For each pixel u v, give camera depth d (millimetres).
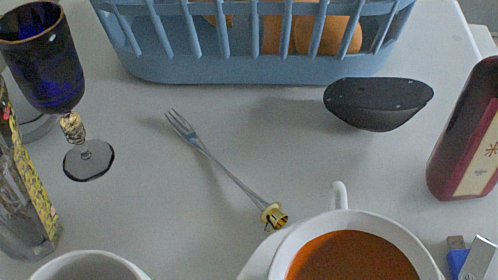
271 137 397
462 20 524
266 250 305
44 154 388
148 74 432
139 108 425
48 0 286
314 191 358
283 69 417
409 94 361
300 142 393
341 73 421
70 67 292
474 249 307
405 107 348
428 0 552
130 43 393
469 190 331
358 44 413
